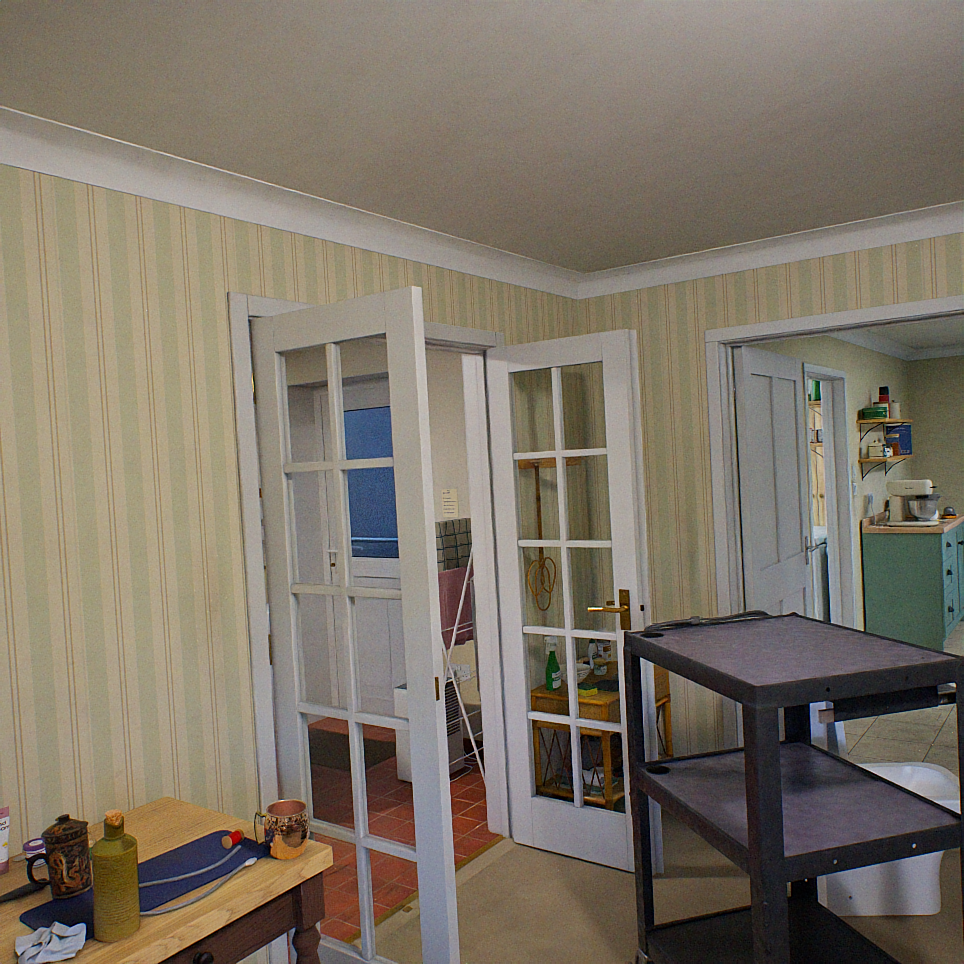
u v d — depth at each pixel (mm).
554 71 1881
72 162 2111
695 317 3796
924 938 2734
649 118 2176
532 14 1634
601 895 3112
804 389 5548
